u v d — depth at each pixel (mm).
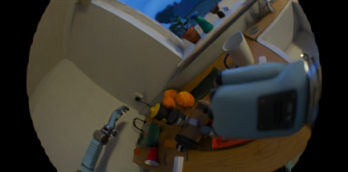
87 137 480
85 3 268
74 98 570
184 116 431
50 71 314
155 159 368
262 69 53
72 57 637
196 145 235
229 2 400
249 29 343
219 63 475
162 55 579
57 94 386
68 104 478
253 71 61
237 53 256
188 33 482
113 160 514
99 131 300
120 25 457
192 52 511
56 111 305
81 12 324
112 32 486
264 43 239
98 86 882
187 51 591
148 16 572
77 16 335
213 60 525
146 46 548
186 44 672
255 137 51
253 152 119
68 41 469
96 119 666
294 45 151
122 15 451
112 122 389
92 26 437
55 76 408
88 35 484
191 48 554
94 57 627
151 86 767
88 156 168
